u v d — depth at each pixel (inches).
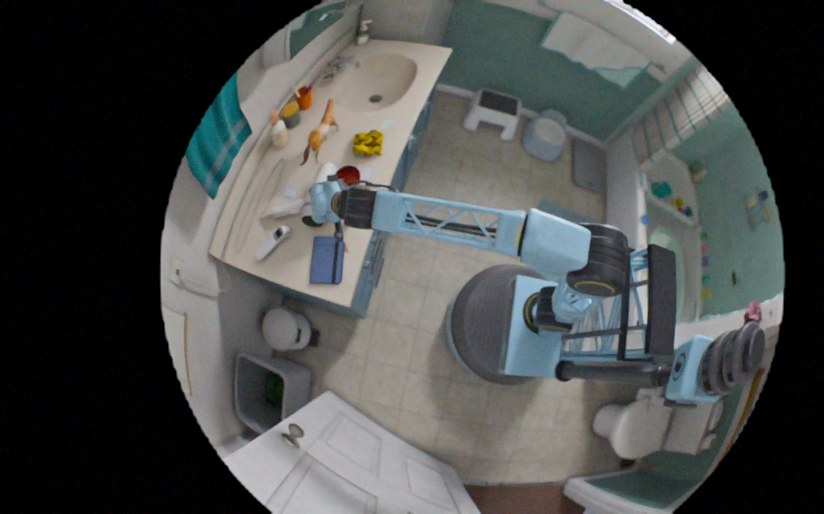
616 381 31.39
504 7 46.50
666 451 60.47
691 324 41.62
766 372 29.32
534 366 43.80
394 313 67.44
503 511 61.57
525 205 80.02
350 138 38.50
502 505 62.02
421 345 67.30
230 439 30.50
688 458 49.06
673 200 73.50
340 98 43.18
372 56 43.08
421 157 76.51
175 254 17.75
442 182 76.26
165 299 14.68
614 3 32.34
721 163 62.87
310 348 61.38
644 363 75.36
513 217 20.86
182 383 15.91
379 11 36.83
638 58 47.07
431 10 38.94
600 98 70.32
